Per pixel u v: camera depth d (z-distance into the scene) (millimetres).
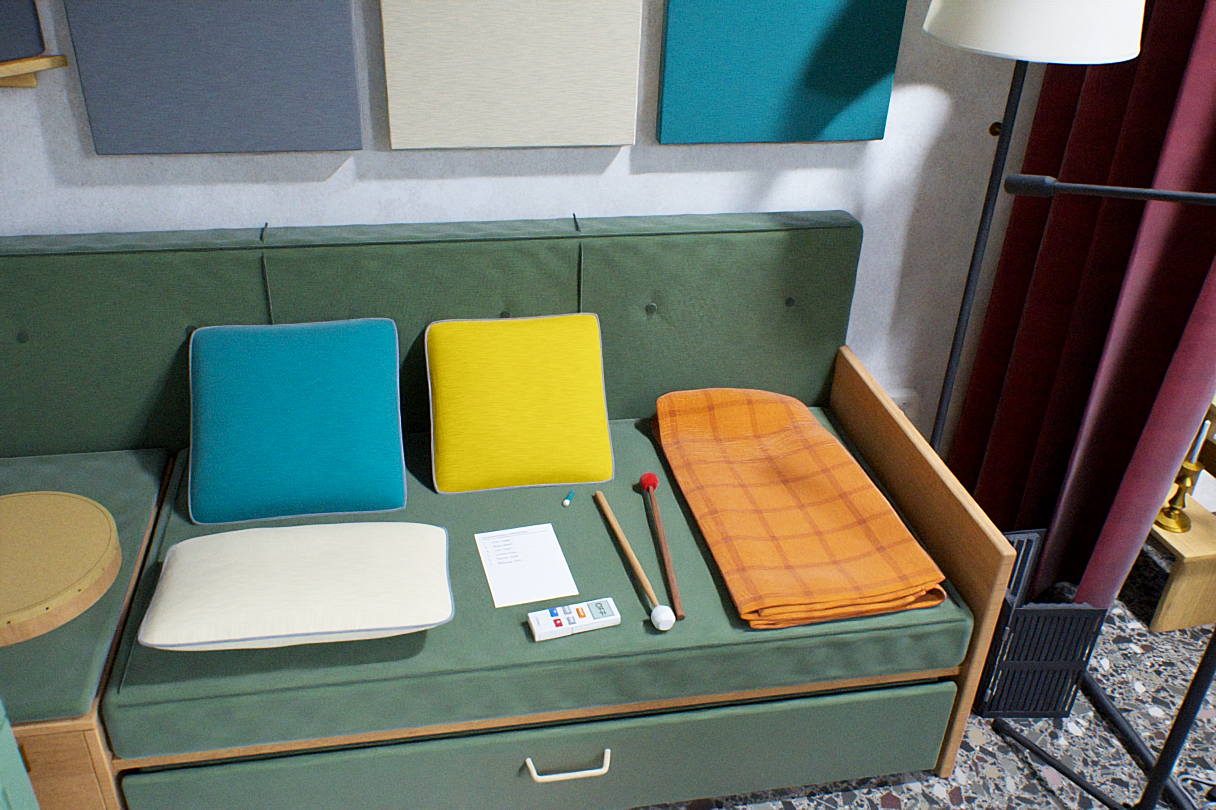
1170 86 1967
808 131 2231
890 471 2185
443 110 2072
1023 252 2426
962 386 2716
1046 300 2331
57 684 1622
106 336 2089
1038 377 2421
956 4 1850
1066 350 2234
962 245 2504
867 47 2161
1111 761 2110
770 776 1953
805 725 1898
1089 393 2319
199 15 1909
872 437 2262
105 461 2150
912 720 1945
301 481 2004
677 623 1805
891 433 2169
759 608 1794
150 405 2180
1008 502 2587
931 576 1853
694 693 1816
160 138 2004
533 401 2132
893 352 2624
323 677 1670
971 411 2651
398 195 2198
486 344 2157
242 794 1733
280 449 2006
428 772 1786
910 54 2243
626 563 1939
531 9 2006
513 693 1738
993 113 2346
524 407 2126
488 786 1830
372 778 1769
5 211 2073
